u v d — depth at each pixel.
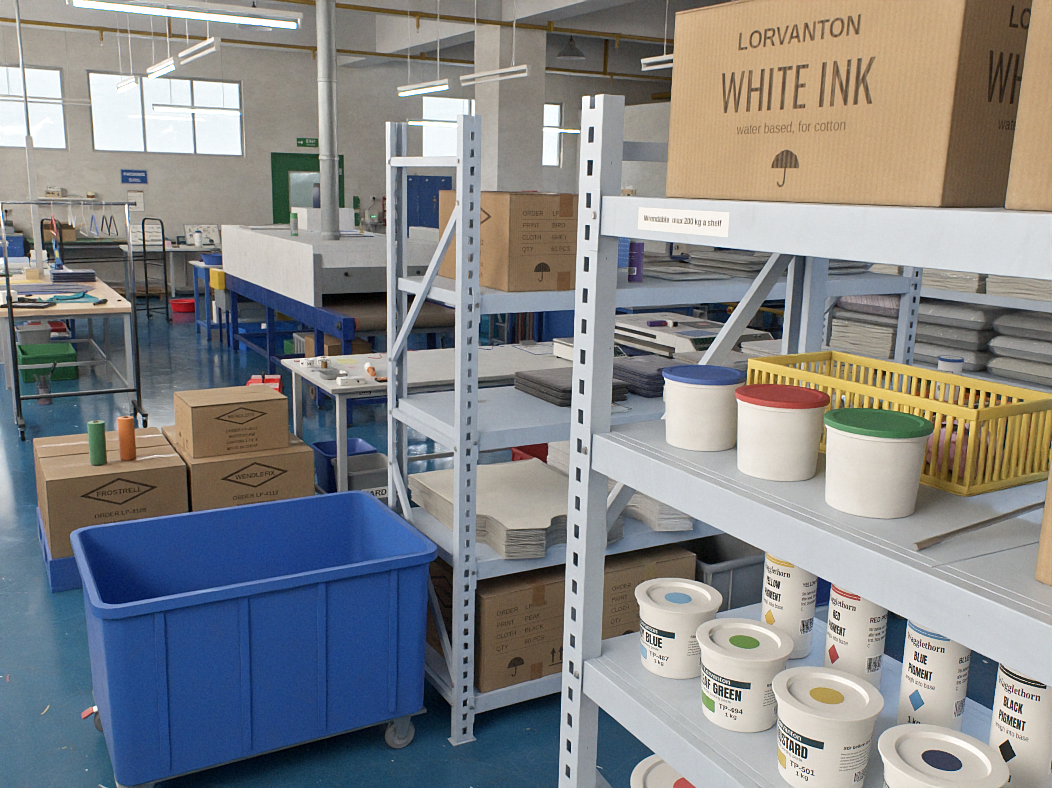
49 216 14.495
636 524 3.579
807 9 1.237
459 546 3.139
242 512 3.455
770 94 1.299
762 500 1.299
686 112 1.431
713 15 1.369
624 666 1.688
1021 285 5.833
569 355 5.614
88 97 14.502
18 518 5.319
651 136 16.453
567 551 1.716
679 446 1.543
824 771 1.329
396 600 3.063
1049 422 1.397
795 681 1.407
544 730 3.380
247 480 4.730
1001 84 1.126
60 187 14.491
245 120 15.535
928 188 1.120
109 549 3.263
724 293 3.461
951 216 1.004
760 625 1.566
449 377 5.121
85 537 3.213
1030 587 1.038
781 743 1.373
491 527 3.309
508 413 3.360
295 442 4.989
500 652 3.314
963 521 1.237
